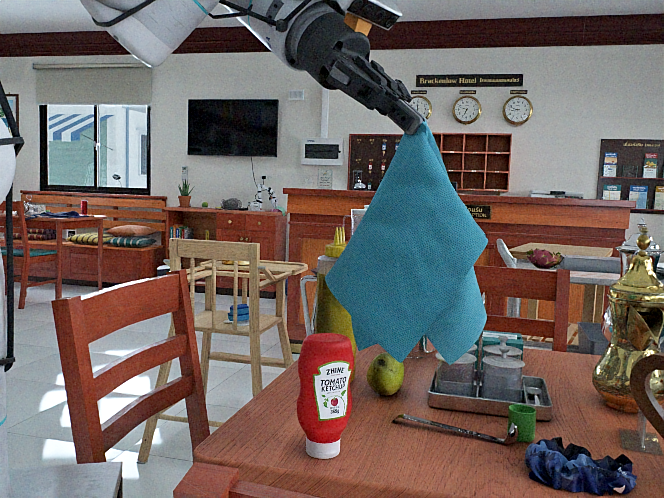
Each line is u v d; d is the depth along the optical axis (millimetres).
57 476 726
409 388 1072
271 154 6051
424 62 5694
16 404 2951
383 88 637
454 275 604
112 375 1093
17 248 5422
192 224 6407
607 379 992
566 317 1617
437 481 730
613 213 3437
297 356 3971
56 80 6655
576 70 5378
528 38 5440
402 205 629
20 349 3896
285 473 745
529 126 5514
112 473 738
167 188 6454
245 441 824
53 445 2513
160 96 6385
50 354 3810
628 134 5319
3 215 5445
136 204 6505
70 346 985
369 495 720
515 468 773
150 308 1253
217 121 6163
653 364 783
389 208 638
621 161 5338
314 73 693
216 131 6175
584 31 5315
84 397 989
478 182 5655
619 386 975
